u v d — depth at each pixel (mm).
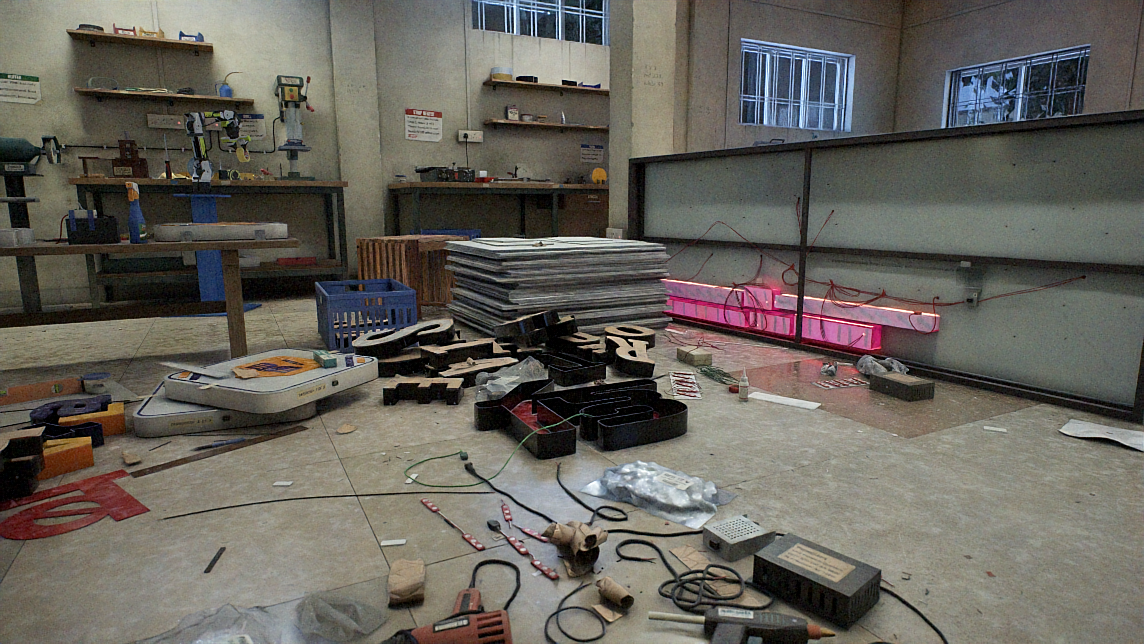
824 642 965
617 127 3947
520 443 1628
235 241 2561
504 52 5485
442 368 2350
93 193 4267
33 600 1074
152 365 2653
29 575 1147
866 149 2643
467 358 2459
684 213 3557
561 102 5795
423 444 1769
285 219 4885
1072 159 2068
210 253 3905
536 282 3023
